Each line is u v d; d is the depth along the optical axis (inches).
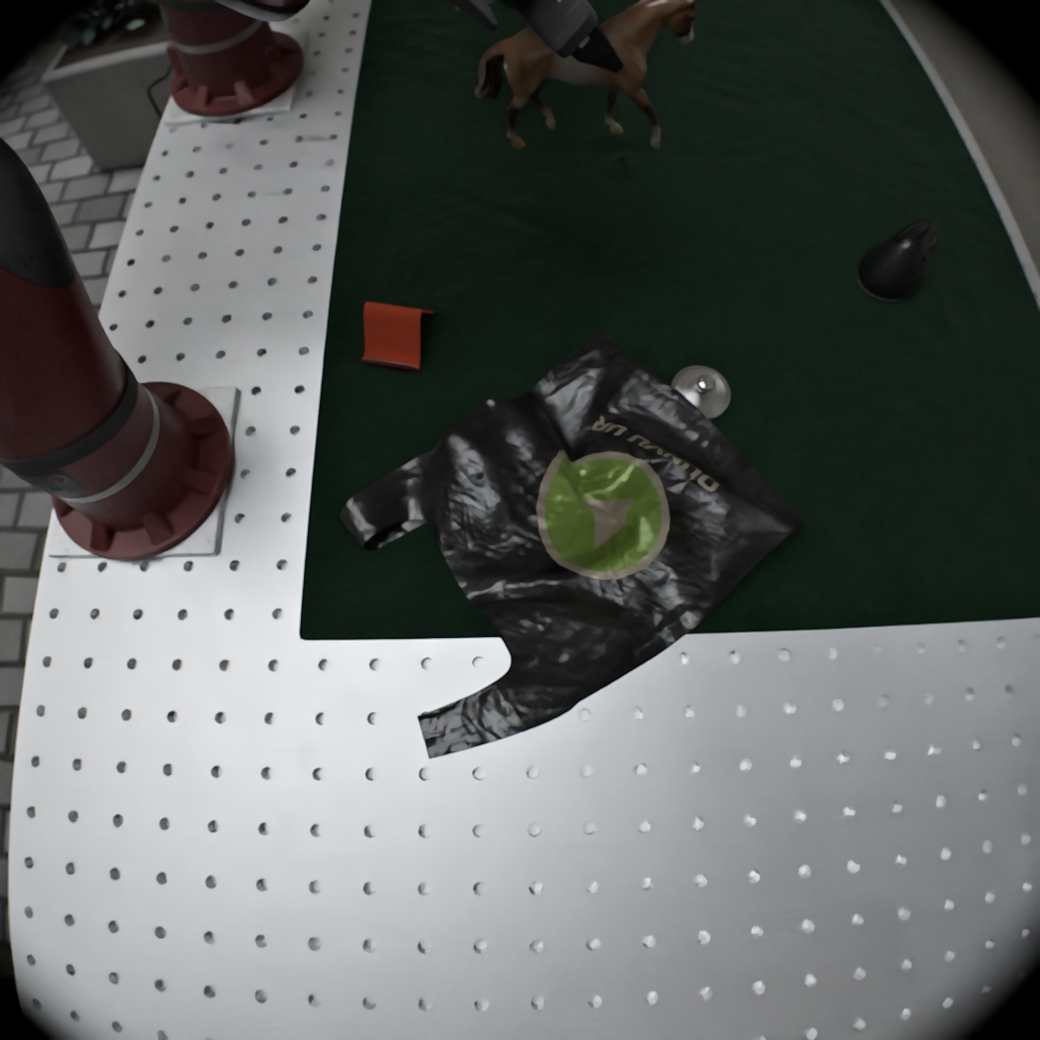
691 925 20.02
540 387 25.96
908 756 21.62
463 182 29.55
